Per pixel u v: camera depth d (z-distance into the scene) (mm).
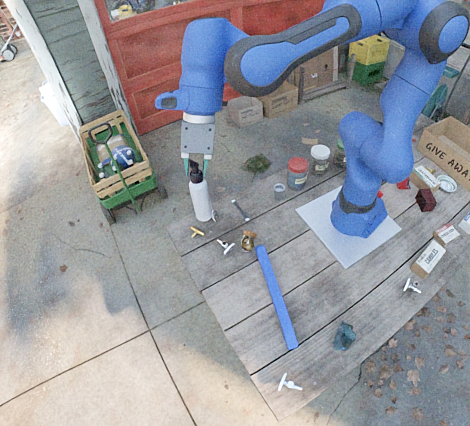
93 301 1688
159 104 509
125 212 2150
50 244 1996
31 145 2950
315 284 856
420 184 1052
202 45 454
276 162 2390
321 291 840
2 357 1440
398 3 422
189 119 537
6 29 5821
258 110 2683
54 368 1404
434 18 422
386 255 896
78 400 1294
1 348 1476
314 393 655
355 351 714
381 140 654
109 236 2015
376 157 670
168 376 1390
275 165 2367
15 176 2596
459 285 1566
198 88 492
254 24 2574
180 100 507
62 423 1219
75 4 1609
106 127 2307
